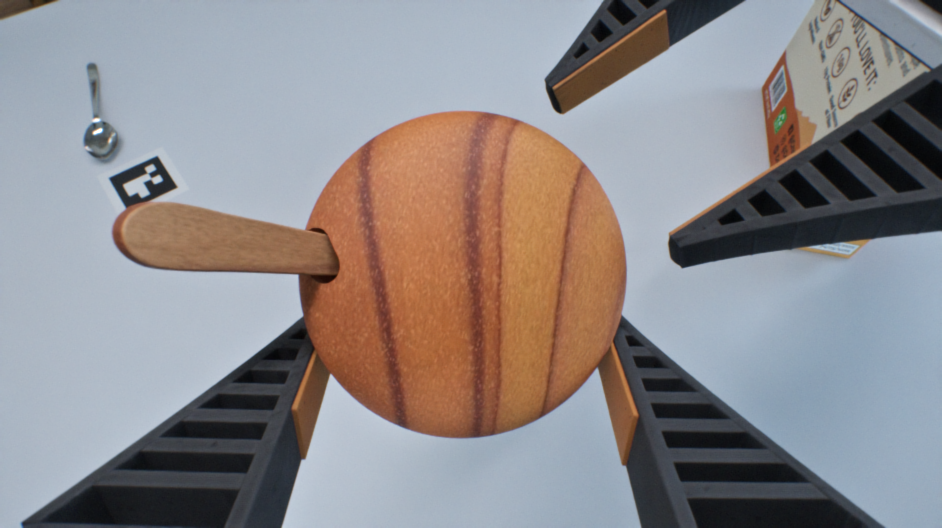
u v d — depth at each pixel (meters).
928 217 0.128
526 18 0.644
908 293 0.490
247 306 0.450
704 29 0.653
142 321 0.439
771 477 0.111
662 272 0.487
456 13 0.642
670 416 0.125
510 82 0.591
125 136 0.529
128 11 0.615
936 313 0.482
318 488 0.386
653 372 0.132
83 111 0.541
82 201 0.490
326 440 0.403
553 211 0.127
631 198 0.525
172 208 0.095
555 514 0.387
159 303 0.447
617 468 0.404
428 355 0.126
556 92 0.173
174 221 0.095
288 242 0.116
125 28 0.602
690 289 0.480
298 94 0.567
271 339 0.438
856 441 0.423
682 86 0.603
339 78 0.581
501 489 0.393
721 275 0.489
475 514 0.384
